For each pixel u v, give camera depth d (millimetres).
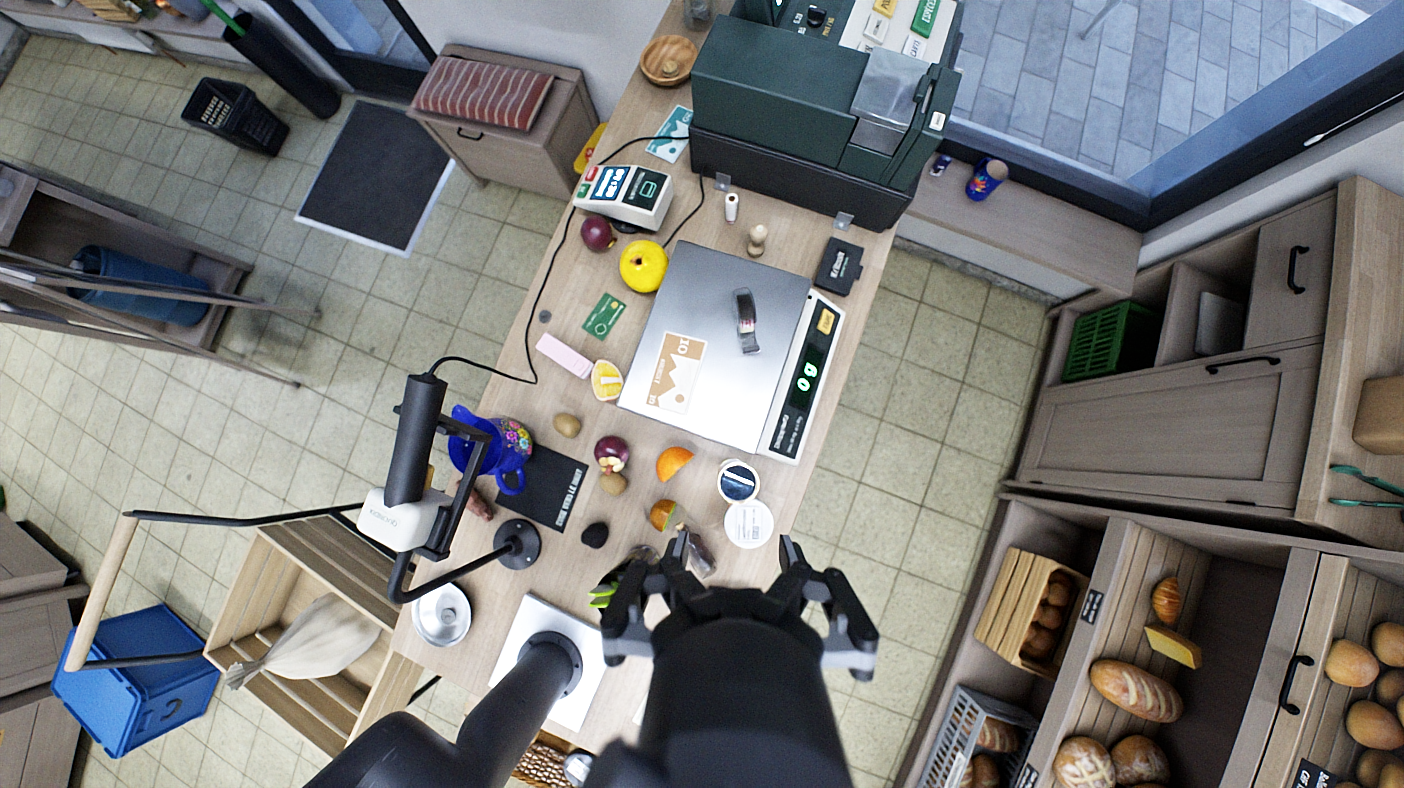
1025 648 1233
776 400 547
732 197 607
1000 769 1234
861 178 542
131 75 2004
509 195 1705
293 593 961
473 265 1681
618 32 1076
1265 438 690
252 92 1612
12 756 1281
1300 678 522
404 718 354
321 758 1510
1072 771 830
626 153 684
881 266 635
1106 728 888
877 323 1548
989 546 1413
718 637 125
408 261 1706
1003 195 1111
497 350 1634
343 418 1652
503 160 1424
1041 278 1390
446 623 615
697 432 528
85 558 1683
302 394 1678
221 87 1654
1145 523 890
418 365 1652
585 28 1096
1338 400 581
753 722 93
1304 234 702
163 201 1864
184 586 1628
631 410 537
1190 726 819
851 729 1404
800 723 96
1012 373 1495
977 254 1420
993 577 1324
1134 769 809
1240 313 951
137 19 1455
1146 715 814
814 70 462
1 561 1440
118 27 1663
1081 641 919
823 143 508
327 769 286
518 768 819
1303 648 532
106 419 1751
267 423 1677
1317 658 511
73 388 1789
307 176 1799
